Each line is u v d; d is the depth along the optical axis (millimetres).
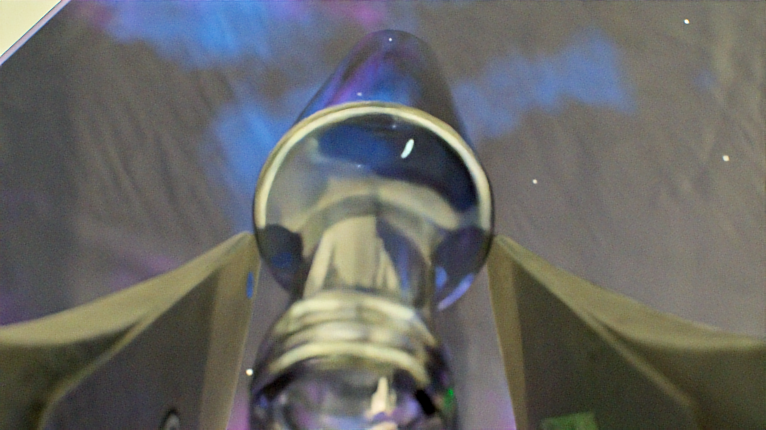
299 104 440
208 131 432
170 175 423
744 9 479
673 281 423
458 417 394
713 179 443
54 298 399
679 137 450
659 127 451
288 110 439
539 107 450
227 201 420
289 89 443
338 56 451
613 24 470
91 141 425
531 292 114
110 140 426
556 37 464
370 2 463
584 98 453
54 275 402
